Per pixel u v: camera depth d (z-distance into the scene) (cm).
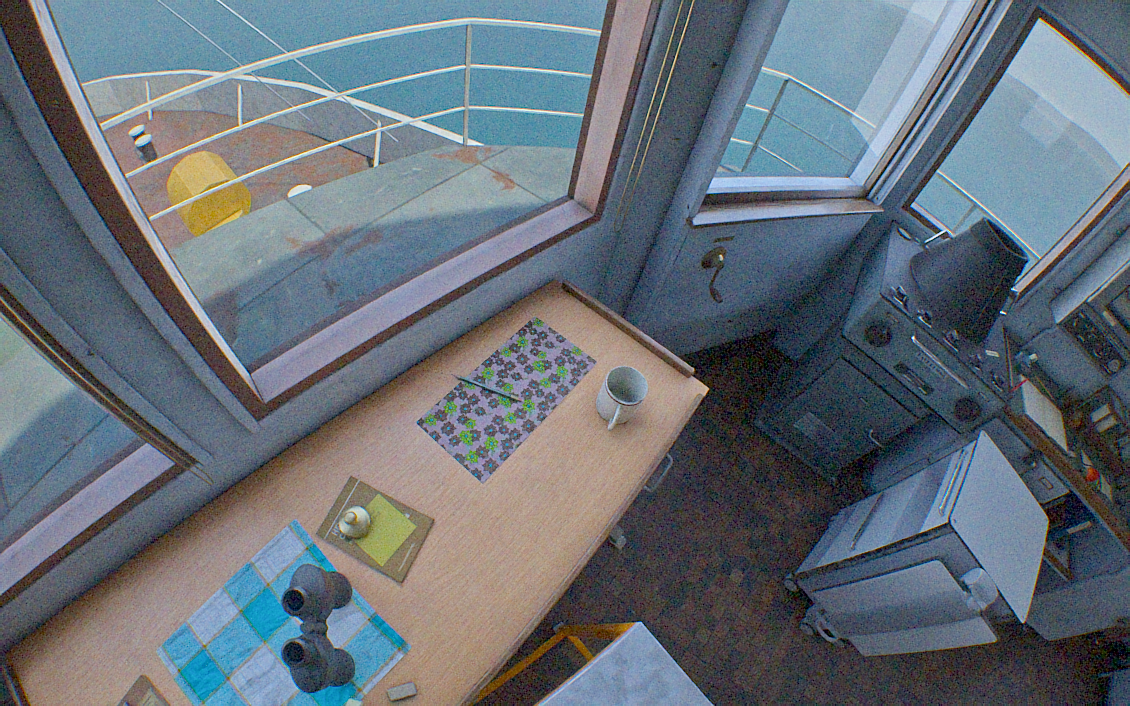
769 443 192.6
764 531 168.5
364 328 72.7
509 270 88.4
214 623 55.1
